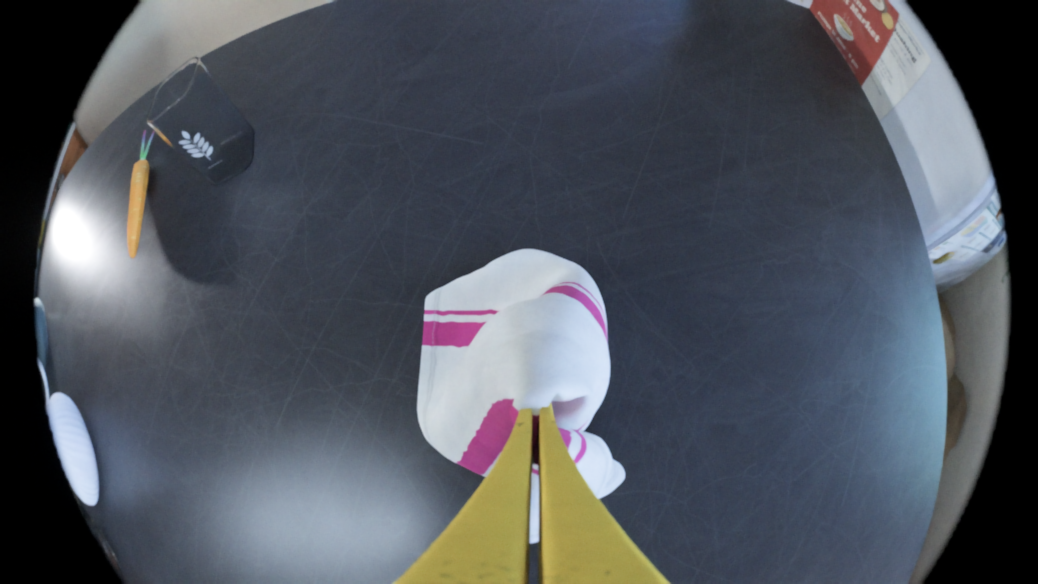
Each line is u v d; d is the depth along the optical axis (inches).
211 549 11.01
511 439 4.45
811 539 10.96
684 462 11.86
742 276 13.15
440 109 14.74
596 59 15.26
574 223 13.60
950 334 25.39
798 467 11.63
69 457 7.59
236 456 11.94
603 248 13.40
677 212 13.67
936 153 13.02
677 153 14.21
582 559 2.45
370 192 13.99
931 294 12.88
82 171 15.94
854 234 13.50
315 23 16.44
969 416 25.64
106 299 13.36
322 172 14.25
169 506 11.30
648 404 12.29
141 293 13.37
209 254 13.65
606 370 8.00
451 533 2.74
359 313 13.03
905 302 12.83
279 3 28.85
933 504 10.40
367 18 16.26
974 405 24.70
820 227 13.56
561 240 13.48
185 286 13.37
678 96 14.83
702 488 11.65
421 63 15.35
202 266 13.54
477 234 13.56
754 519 11.31
